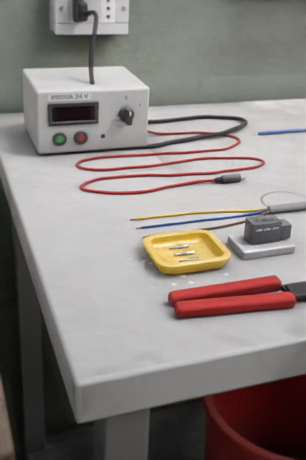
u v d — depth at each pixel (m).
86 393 0.464
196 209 0.748
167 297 0.570
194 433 1.356
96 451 0.567
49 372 1.310
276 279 0.586
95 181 0.811
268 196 0.795
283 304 0.557
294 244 0.678
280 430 1.179
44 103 0.851
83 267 0.610
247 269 0.623
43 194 0.765
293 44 1.213
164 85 1.152
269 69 1.216
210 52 1.159
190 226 0.705
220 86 1.193
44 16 1.031
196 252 0.642
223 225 0.706
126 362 0.483
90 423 1.403
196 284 0.593
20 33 1.028
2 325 1.228
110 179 0.820
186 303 0.541
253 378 0.520
